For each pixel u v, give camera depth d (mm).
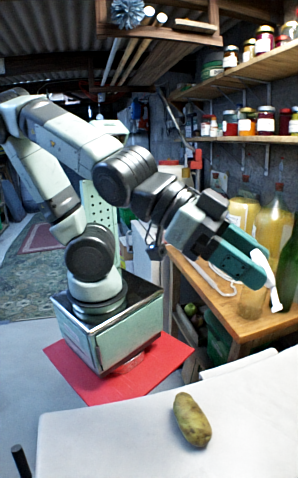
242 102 1109
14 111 350
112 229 754
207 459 320
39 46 1144
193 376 1215
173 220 285
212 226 272
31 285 2417
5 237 3857
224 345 743
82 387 621
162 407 423
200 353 969
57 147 348
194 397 440
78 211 532
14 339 1676
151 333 695
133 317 615
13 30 919
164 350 758
